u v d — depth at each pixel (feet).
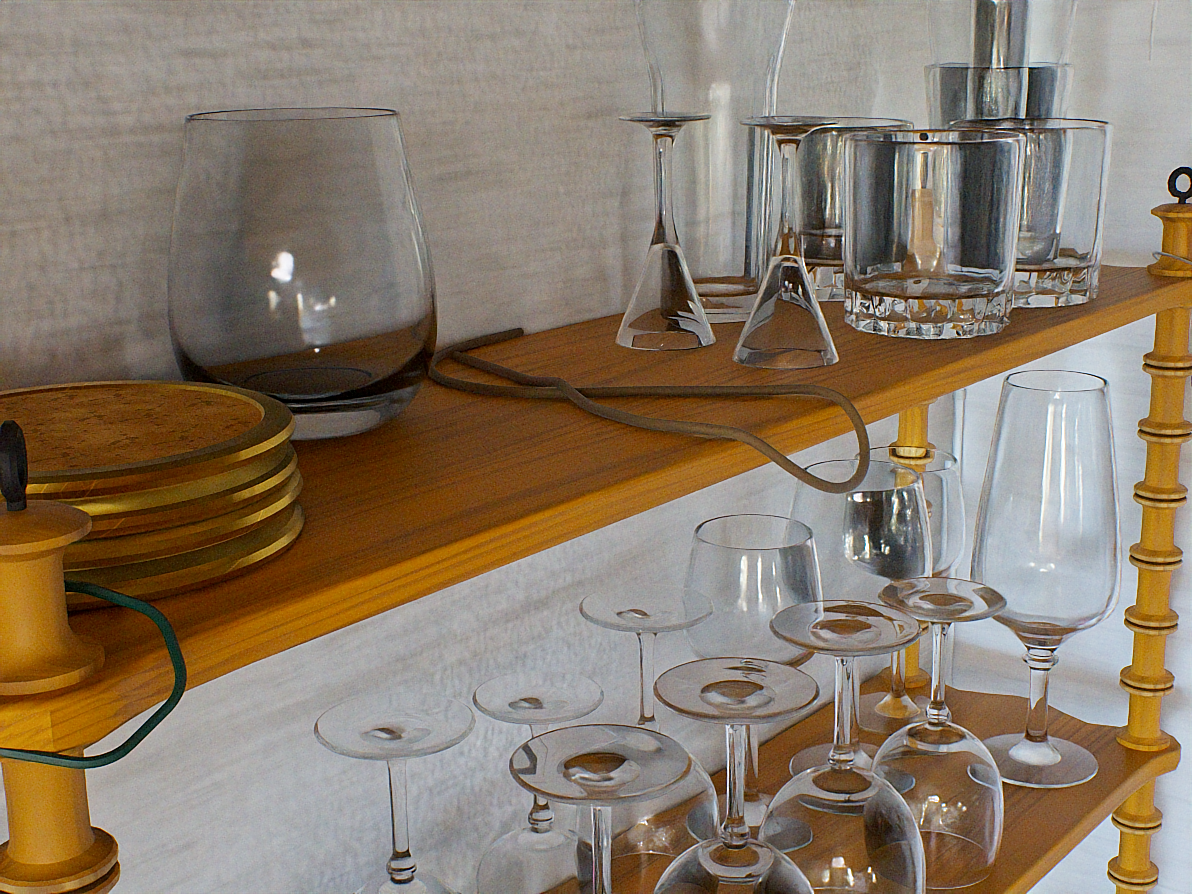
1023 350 2.326
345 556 1.424
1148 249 3.221
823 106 2.963
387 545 1.452
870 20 3.045
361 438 1.823
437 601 2.351
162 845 2.026
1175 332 2.873
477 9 2.249
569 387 1.963
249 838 2.136
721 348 2.282
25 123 1.745
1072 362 3.362
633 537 2.701
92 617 1.288
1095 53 3.209
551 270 2.444
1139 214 3.219
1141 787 3.083
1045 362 3.399
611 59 2.483
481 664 2.447
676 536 2.798
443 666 2.381
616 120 2.513
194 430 1.428
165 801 2.019
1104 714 3.477
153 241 1.891
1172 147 3.154
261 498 1.391
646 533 2.728
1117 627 3.419
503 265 2.360
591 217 2.499
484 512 1.545
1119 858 3.146
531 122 2.365
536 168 2.387
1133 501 3.341
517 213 2.368
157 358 1.918
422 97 2.191
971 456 3.548
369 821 2.307
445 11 2.203
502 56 2.300
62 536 1.135
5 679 1.142
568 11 2.393
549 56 2.375
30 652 1.156
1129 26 3.158
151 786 1.999
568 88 2.417
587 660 2.650
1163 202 3.185
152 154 1.873
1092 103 3.232
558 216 2.439
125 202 1.855
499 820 2.533
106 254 1.845
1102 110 3.223
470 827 2.481
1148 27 3.136
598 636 2.664
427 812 2.400
